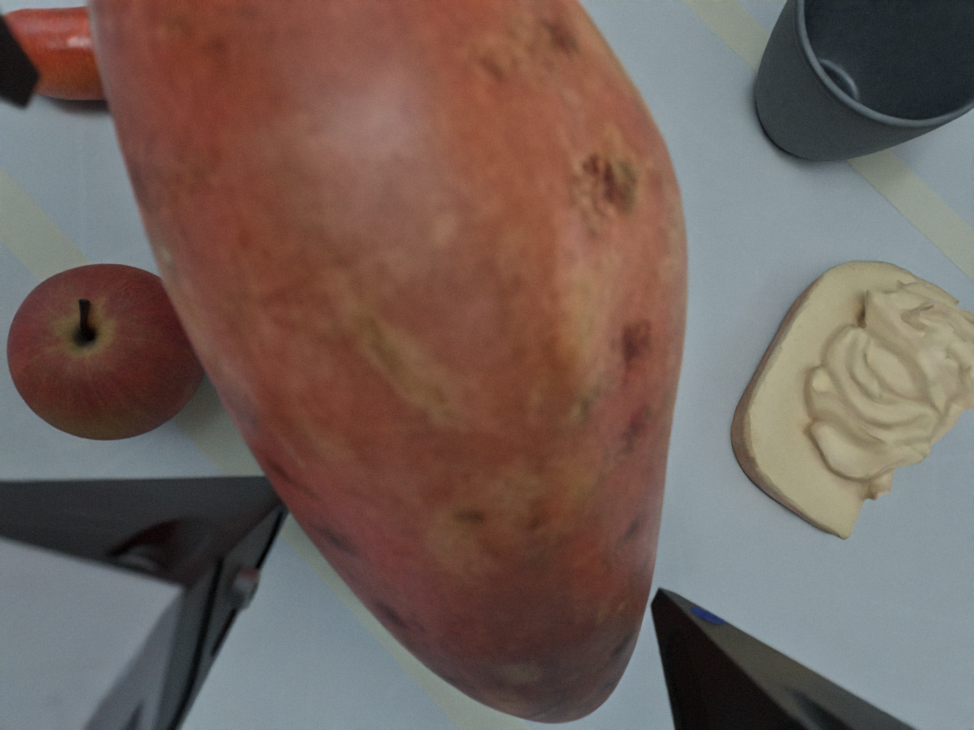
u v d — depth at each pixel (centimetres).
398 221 6.8
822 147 29.5
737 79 33.3
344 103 6.7
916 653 30.0
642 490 10.9
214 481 11.3
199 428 28.5
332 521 9.9
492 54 7.0
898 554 30.6
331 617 27.9
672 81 33.0
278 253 6.9
